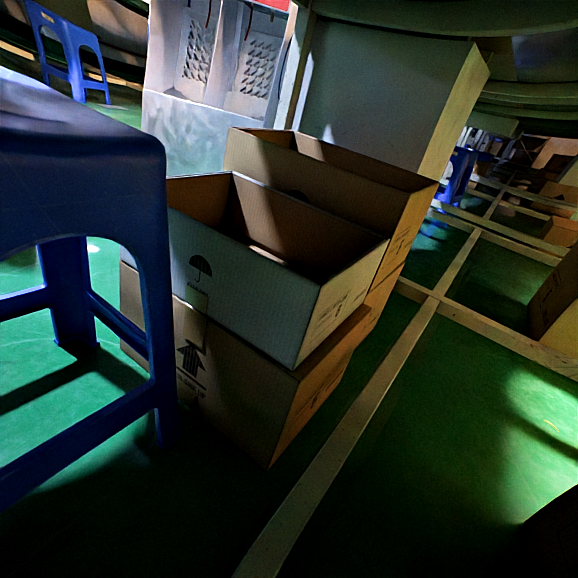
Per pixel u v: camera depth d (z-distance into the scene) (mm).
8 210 276
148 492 535
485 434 808
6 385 631
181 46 1360
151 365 498
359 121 988
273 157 757
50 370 675
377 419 770
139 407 506
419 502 627
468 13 745
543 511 621
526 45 1008
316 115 1050
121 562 464
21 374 654
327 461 464
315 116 1053
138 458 575
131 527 493
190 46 1406
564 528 571
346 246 695
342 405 780
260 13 1308
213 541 501
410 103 902
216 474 584
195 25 1335
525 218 3342
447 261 1751
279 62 1156
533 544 612
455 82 840
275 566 351
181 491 548
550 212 3940
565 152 8444
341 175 689
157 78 1286
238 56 1326
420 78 872
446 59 834
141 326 682
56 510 496
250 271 484
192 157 1304
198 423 658
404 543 563
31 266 932
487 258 1958
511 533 631
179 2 1300
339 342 596
